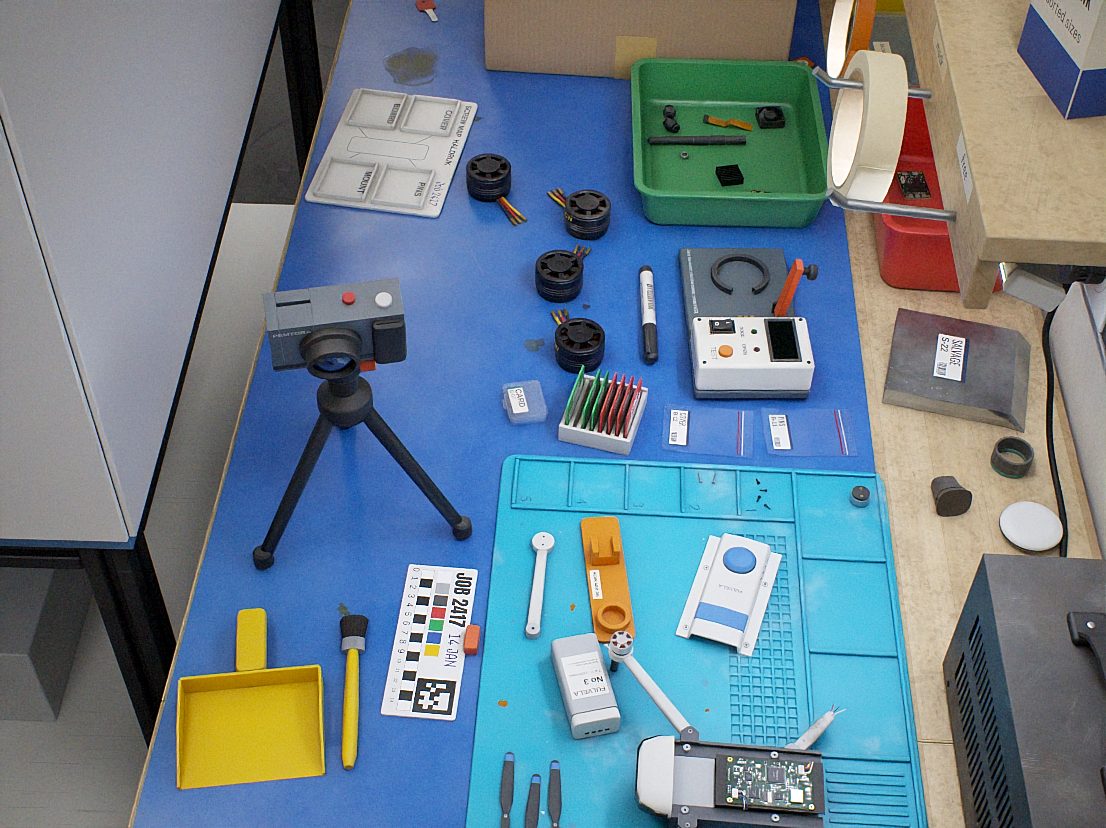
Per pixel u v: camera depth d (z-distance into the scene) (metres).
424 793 1.149
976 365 1.451
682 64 1.730
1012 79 0.877
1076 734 1.018
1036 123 0.848
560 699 1.205
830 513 1.342
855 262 1.582
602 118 1.744
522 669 1.223
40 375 1.129
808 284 1.554
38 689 1.734
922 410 1.436
